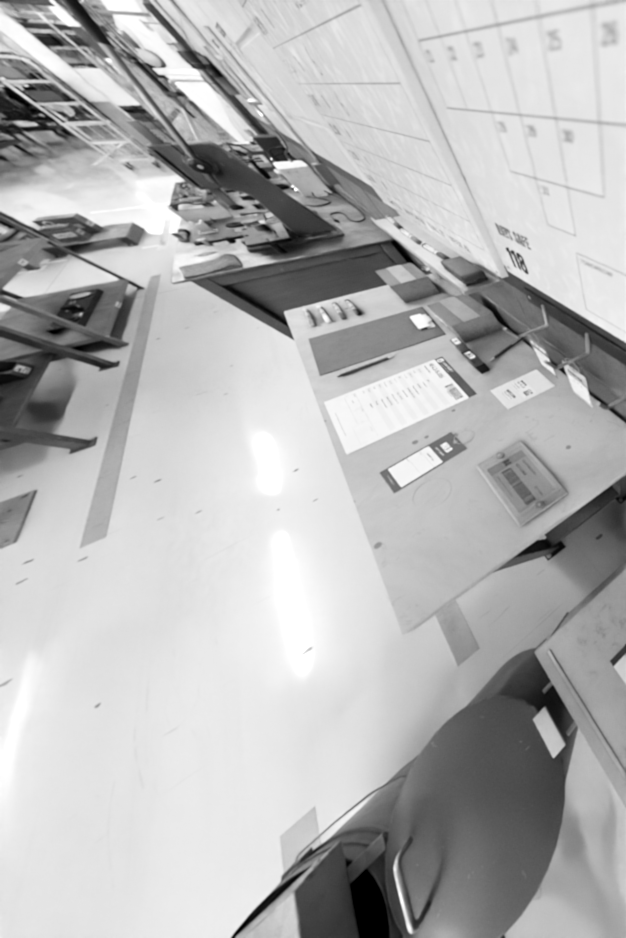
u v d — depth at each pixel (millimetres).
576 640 725
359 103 458
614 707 647
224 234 1387
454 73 244
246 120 2138
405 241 764
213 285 1161
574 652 710
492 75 214
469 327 794
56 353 1705
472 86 238
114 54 820
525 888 482
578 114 184
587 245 275
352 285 1487
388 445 589
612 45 143
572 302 391
